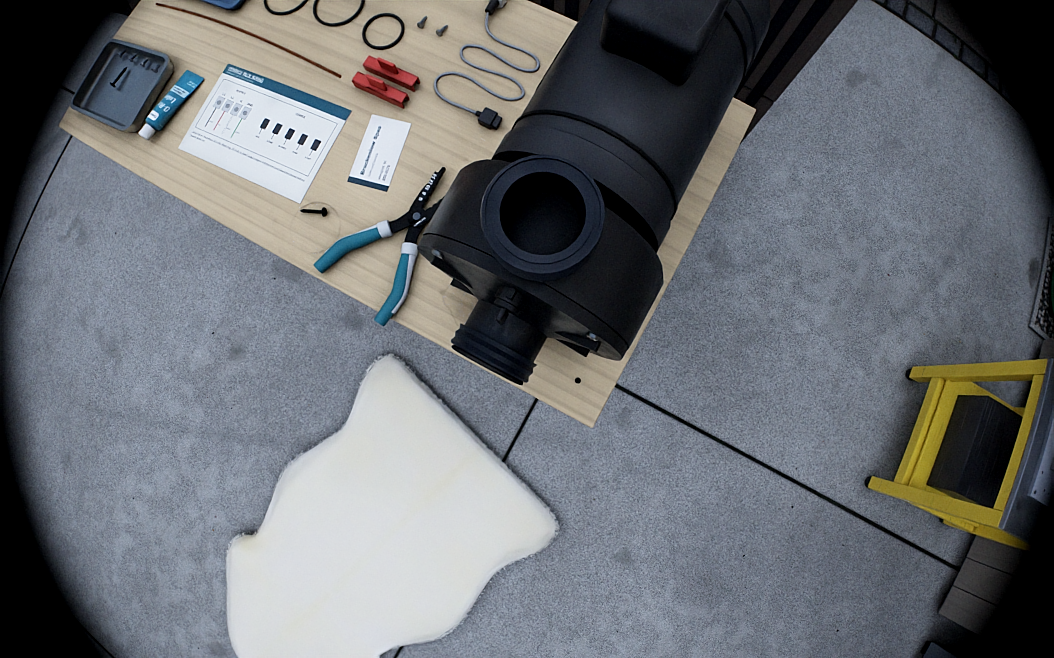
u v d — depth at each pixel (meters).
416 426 1.205
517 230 0.310
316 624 1.165
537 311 0.345
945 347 1.242
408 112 0.543
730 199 1.287
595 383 0.513
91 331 1.283
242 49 0.556
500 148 0.373
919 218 1.275
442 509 1.188
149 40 0.562
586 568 1.207
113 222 1.312
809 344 1.249
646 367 1.250
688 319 1.259
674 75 0.332
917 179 1.286
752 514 1.212
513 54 0.548
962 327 1.246
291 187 0.537
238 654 1.161
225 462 1.244
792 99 1.311
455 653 1.192
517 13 0.553
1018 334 1.241
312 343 1.269
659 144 0.345
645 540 1.211
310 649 1.158
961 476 0.968
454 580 1.171
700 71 0.351
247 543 1.186
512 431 1.241
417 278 0.526
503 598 1.204
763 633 1.183
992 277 1.257
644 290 0.349
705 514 1.215
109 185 1.323
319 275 0.528
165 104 0.532
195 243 1.300
